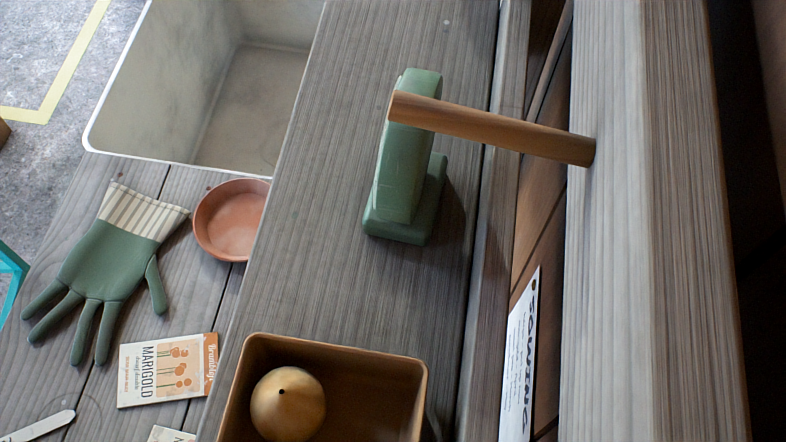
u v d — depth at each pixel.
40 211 1.847
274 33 1.396
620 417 0.139
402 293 0.407
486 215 0.378
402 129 0.339
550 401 0.387
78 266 0.793
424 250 0.421
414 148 0.339
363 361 0.359
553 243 0.450
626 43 0.181
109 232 0.819
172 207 0.832
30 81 2.074
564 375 0.192
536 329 0.464
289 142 0.461
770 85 0.182
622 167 0.166
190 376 0.737
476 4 0.530
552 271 0.439
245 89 1.368
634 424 0.130
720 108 0.212
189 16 1.197
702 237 0.145
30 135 1.973
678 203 0.149
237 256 0.805
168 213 0.828
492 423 0.320
